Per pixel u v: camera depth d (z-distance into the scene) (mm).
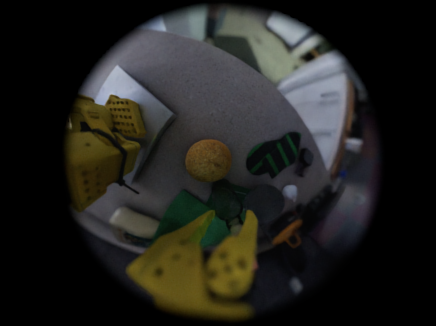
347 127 267
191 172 117
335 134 327
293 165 208
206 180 125
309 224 347
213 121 130
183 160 138
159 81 87
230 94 120
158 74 81
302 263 234
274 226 272
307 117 561
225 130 139
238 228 74
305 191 293
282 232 229
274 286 145
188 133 127
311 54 573
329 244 323
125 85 60
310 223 331
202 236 69
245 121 141
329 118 368
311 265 221
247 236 51
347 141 283
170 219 147
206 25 336
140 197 137
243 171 172
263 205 134
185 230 59
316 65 342
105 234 101
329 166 336
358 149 218
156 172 132
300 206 297
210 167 114
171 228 146
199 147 112
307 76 470
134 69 63
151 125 94
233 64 101
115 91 57
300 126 174
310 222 341
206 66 95
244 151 158
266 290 132
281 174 205
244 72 109
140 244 114
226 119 133
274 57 740
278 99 139
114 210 126
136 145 69
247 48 646
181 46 69
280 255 277
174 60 78
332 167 354
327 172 337
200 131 130
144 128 90
